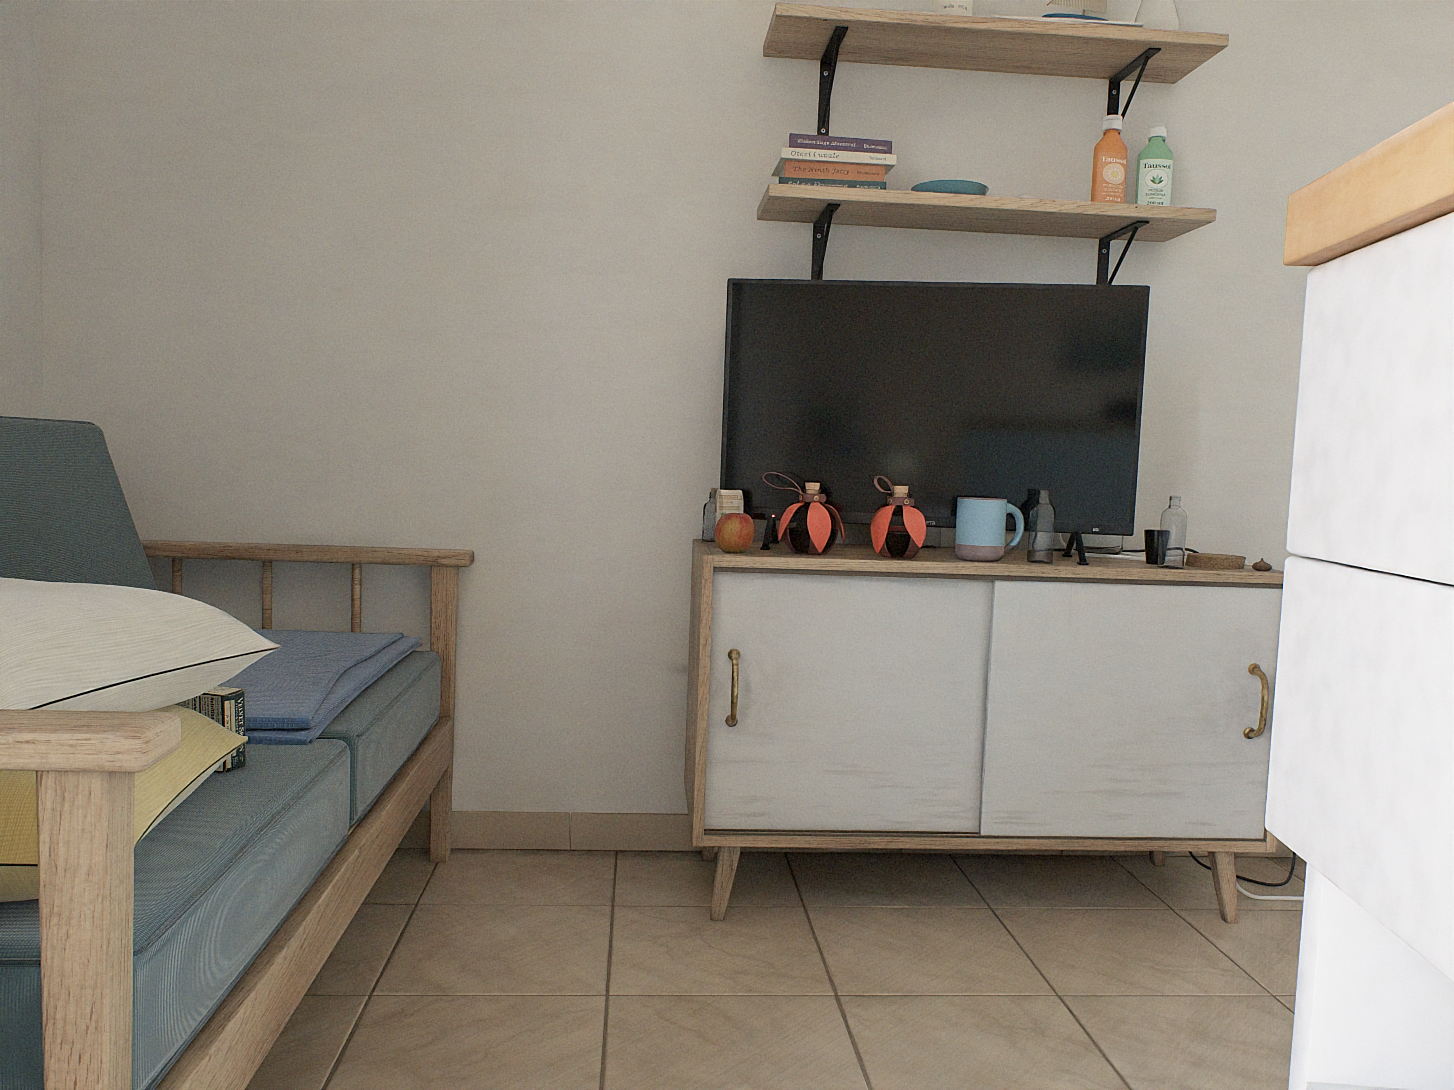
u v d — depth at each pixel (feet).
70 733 2.389
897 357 6.660
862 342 6.679
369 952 5.803
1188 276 7.416
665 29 7.033
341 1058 4.793
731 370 6.792
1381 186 1.701
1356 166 1.785
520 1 6.954
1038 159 7.277
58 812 2.424
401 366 7.085
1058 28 6.535
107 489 6.440
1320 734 1.917
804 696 6.271
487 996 5.382
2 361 6.482
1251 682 6.400
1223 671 6.382
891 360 6.665
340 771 4.550
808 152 6.598
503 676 7.297
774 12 6.457
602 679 7.347
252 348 7.007
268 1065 4.715
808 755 6.301
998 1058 4.992
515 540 7.229
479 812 7.337
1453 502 1.547
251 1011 3.388
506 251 7.074
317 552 6.837
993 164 7.258
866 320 6.666
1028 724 6.321
